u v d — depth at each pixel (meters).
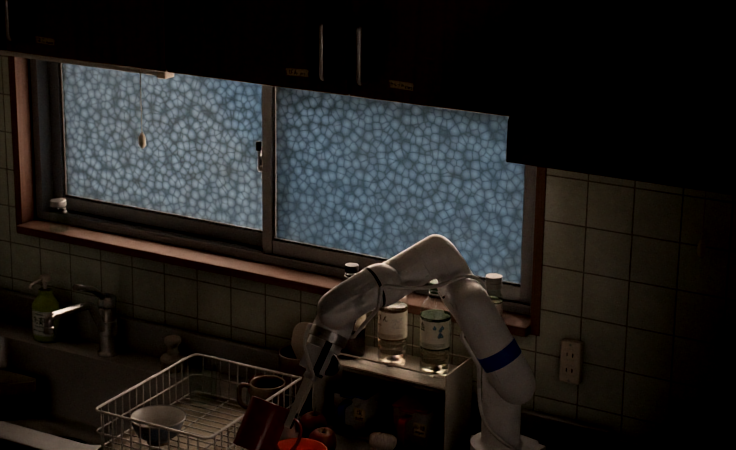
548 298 3.097
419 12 2.692
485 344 2.791
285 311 3.449
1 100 3.753
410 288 2.792
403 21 2.713
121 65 3.066
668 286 2.958
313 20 2.809
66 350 3.696
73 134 3.802
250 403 2.814
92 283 3.732
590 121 2.336
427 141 3.248
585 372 3.091
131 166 3.729
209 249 3.587
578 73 2.393
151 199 3.720
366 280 2.786
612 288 3.019
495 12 2.617
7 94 3.738
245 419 2.803
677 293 2.951
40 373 3.748
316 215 3.438
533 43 2.593
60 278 3.782
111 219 3.793
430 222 3.288
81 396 3.692
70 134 3.807
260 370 3.498
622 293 3.011
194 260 3.523
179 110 3.616
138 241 3.665
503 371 2.811
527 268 3.175
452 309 2.795
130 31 3.035
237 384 3.334
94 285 3.730
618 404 3.069
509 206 3.181
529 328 3.131
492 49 2.635
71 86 3.771
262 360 3.489
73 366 3.689
